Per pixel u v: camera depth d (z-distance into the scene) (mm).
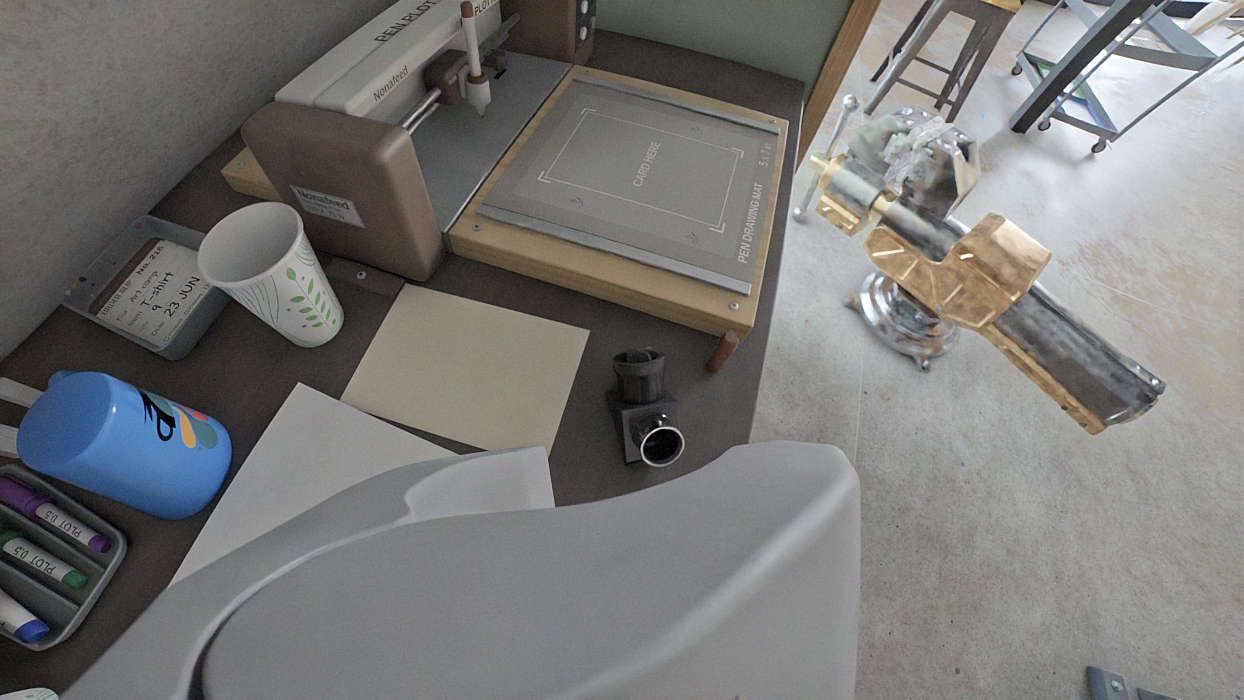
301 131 293
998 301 1056
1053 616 992
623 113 499
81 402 226
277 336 377
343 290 403
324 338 371
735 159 472
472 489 104
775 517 53
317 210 355
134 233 401
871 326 1372
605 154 462
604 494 332
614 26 670
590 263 393
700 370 384
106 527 283
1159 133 2342
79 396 228
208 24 427
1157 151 2226
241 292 283
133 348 362
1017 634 972
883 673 935
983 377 1339
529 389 367
